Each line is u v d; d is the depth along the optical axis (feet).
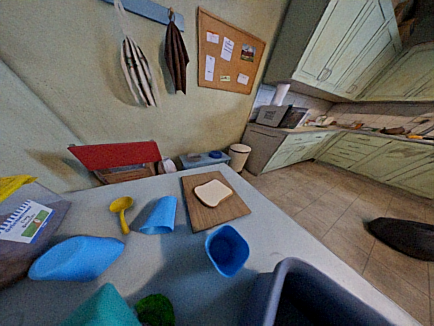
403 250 2.471
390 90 4.494
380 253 2.477
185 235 0.785
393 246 2.579
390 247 2.612
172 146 3.760
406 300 1.851
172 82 2.518
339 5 2.075
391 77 4.403
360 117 5.888
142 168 2.752
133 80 2.071
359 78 4.181
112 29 1.722
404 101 4.445
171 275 0.597
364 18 2.487
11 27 1.406
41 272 0.404
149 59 2.114
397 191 4.614
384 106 5.197
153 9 1.728
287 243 0.791
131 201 0.976
